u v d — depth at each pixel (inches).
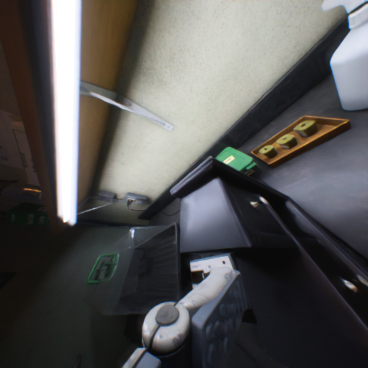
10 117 12.25
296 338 3.54
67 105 6.33
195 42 9.42
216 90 12.09
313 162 8.88
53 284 23.14
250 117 13.90
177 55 9.89
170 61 10.13
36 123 6.19
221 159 13.94
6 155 15.56
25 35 4.05
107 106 11.35
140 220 37.76
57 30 4.25
